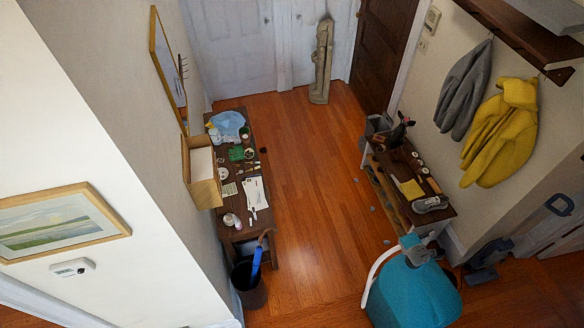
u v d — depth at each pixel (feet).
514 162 5.530
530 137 5.150
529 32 4.495
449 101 6.711
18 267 3.272
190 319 6.124
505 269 8.237
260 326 7.469
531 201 6.078
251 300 7.004
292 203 9.538
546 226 7.341
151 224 3.309
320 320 7.535
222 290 5.994
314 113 11.964
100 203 2.738
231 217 6.225
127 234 3.206
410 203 7.778
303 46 11.597
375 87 10.805
